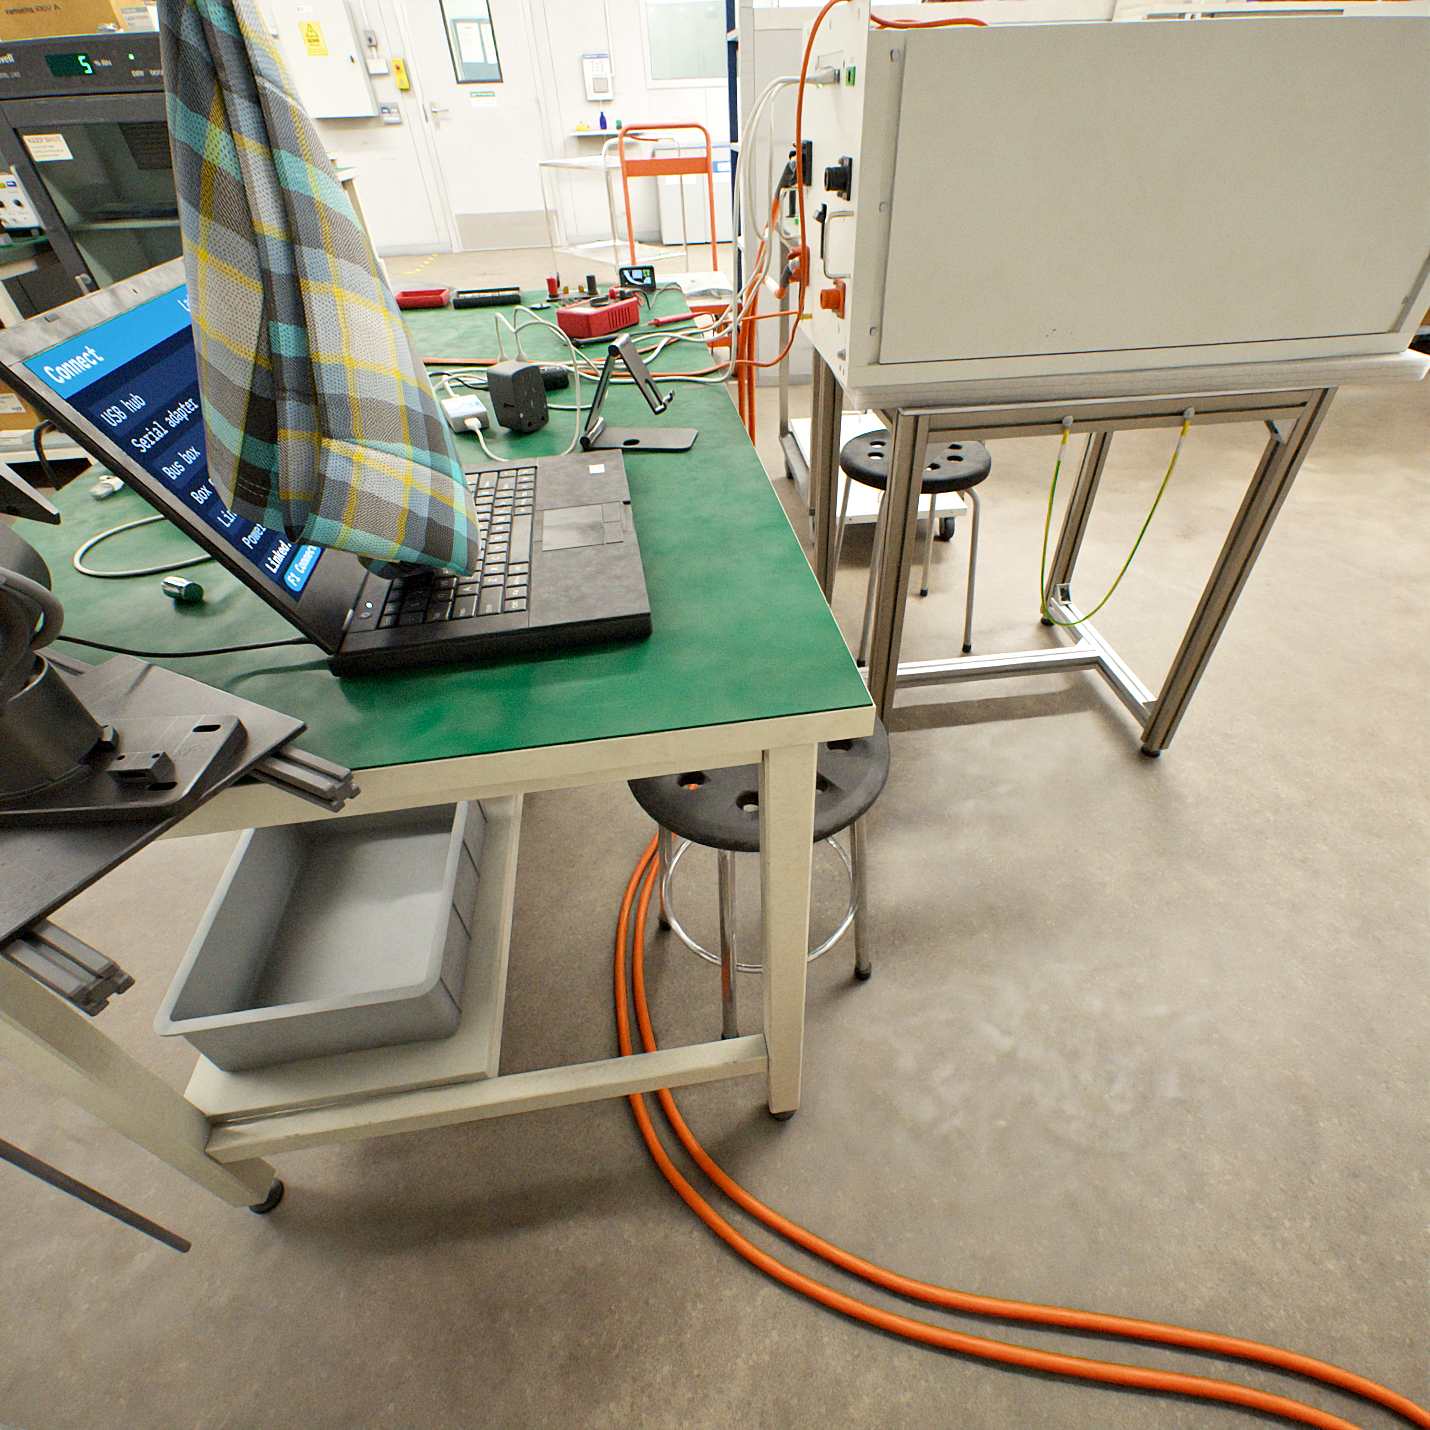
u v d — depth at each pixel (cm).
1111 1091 101.5
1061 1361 78.9
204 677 53.4
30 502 58.3
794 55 272.4
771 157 86.2
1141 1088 101.6
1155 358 99.8
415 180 658.9
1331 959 115.6
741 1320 83.5
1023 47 77.0
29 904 35.1
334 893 104.5
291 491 40.5
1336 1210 90.1
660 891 116.5
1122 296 94.1
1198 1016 109.2
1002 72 78.1
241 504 40.8
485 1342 82.6
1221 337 99.0
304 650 55.7
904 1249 88.2
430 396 46.2
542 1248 89.3
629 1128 99.6
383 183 657.1
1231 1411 76.8
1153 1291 84.5
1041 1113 99.6
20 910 34.8
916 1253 87.9
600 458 77.1
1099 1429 76.0
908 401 99.2
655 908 126.6
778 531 68.3
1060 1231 89.2
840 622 192.3
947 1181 93.7
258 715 45.6
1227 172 86.6
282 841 105.0
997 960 117.3
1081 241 89.4
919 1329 81.3
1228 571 123.0
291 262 36.9
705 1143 97.9
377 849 110.5
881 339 94.0
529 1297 85.6
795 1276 85.3
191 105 32.7
